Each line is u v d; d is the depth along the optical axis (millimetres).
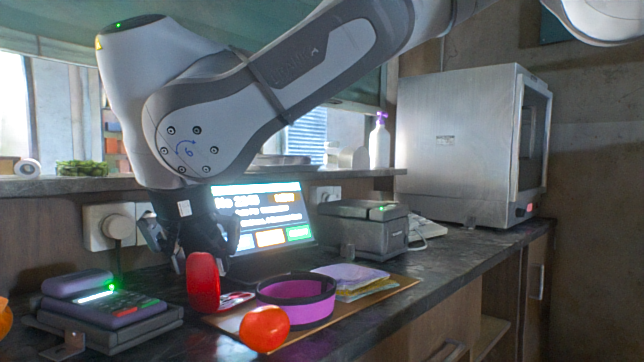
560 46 1598
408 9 312
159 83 407
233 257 743
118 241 748
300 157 1072
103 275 594
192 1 1057
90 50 861
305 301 535
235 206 782
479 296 940
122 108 414
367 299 661
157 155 350
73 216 736
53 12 830
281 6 1300
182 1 1035
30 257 692
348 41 313
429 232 1166
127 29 379
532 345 1432
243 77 320
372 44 317
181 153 338
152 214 548
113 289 591
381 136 1417
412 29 325
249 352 491
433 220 1517
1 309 495
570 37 1558
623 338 1531
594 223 1561
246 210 796
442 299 756
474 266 892
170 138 332
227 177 368
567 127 1598
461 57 1845
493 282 1361
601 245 1552
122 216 743
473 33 1806
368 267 847
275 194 859
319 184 1268
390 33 314
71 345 503
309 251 996
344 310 613
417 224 1124
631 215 1490
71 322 506
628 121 1479
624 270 1513
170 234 542
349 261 908
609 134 1515
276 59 315
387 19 309
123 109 414
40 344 513
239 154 350
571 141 1593
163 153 340
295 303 531
